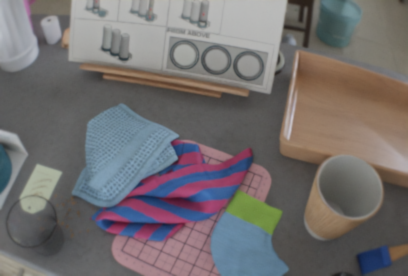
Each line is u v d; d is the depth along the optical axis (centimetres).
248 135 61.3
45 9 249.9
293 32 231.5
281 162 58.0
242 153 56.6
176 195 51.1
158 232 48.5
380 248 46.9
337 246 48.6
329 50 221.3
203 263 46.9
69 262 46.2
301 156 56.5
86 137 58.2
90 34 67.0
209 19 61.7
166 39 64.7
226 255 47.3
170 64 66.6
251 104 65.8
